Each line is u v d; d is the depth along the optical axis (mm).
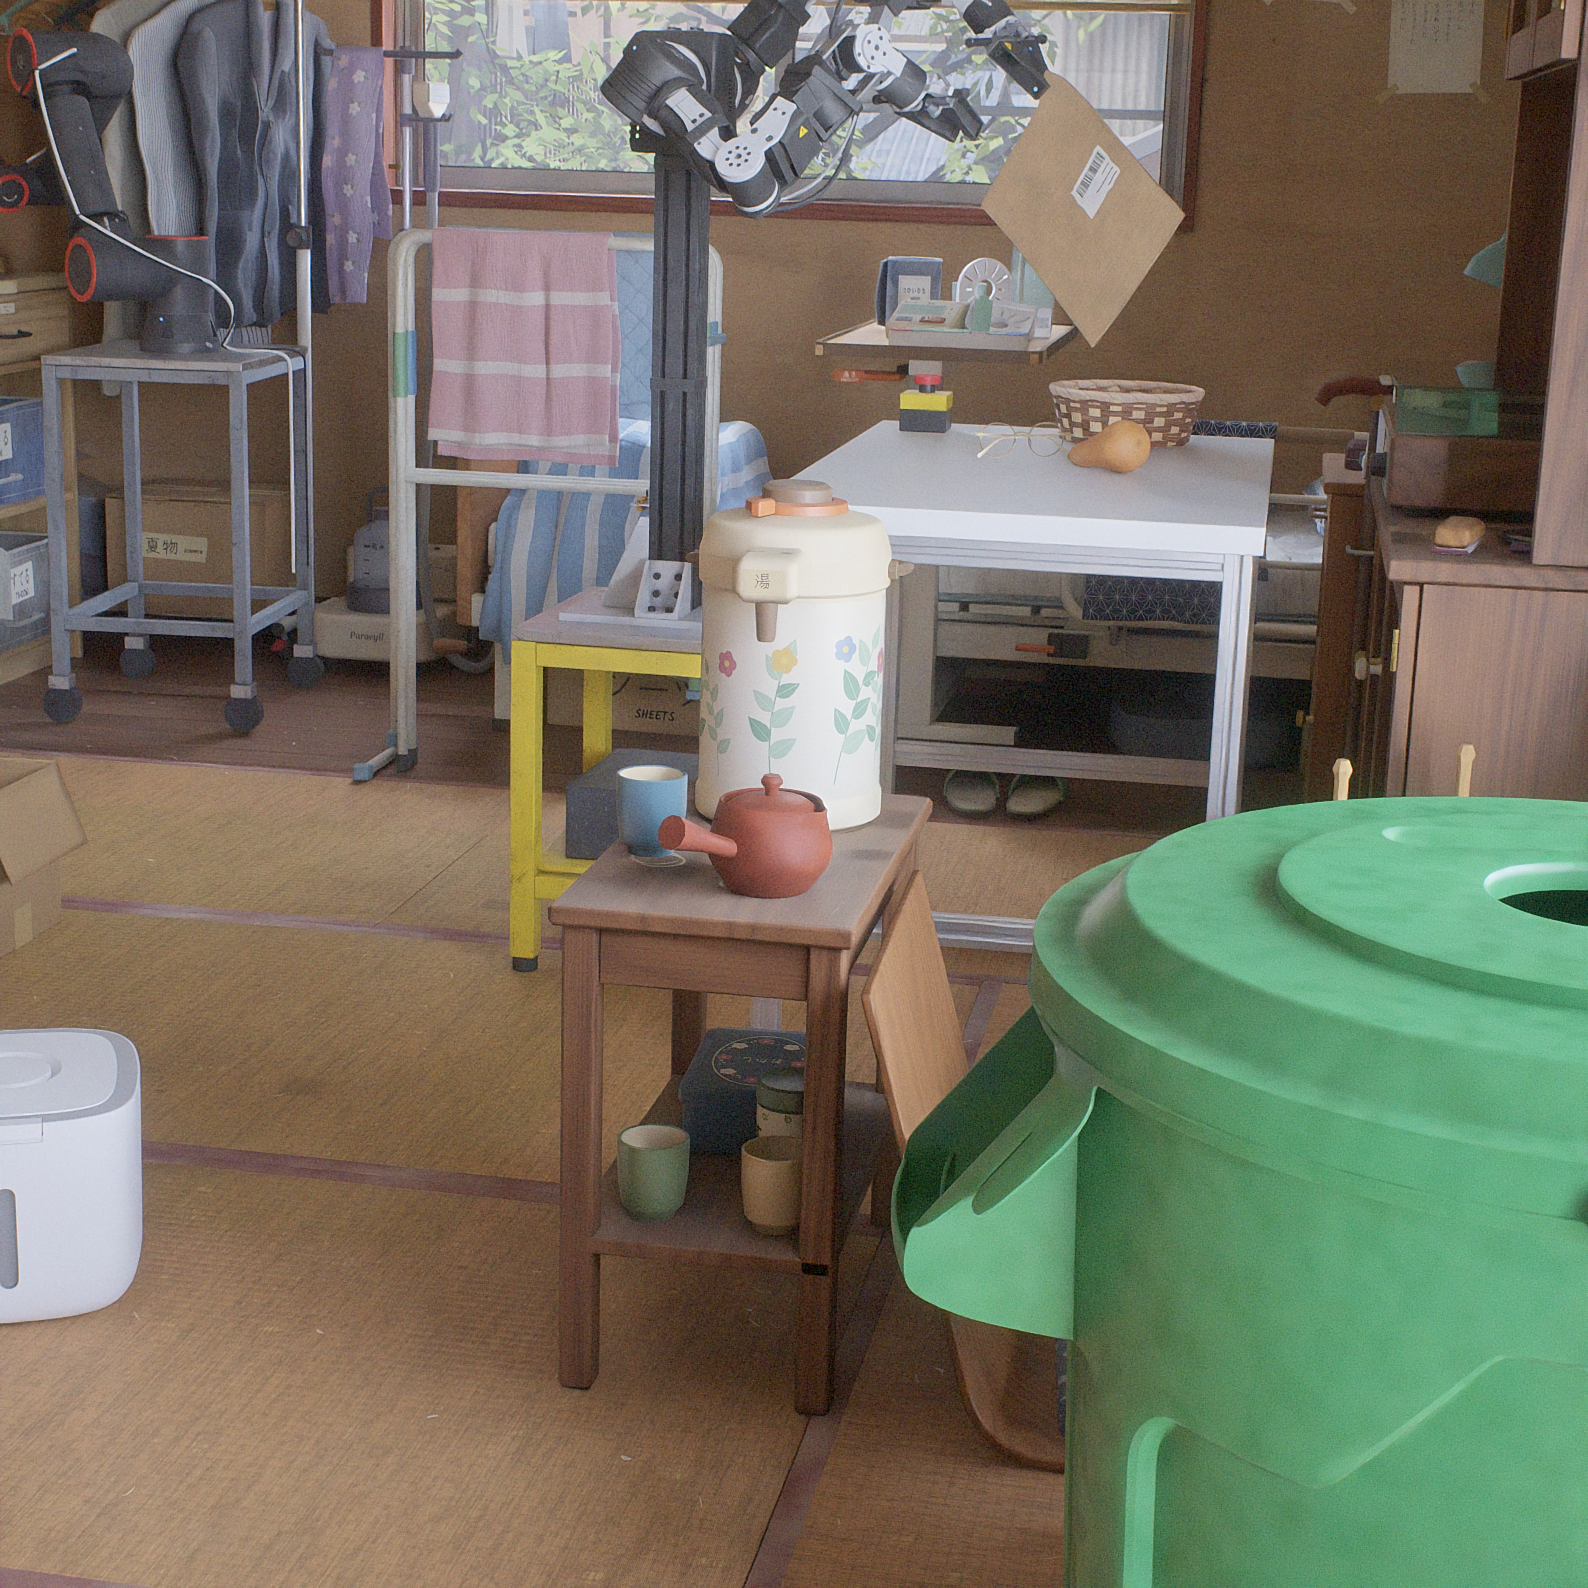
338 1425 2328
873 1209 2780
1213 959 1240
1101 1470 1307
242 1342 2482
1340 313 5466
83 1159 2467
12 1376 2402
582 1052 2328
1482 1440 1148
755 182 3170
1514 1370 1134
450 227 4548
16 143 5924
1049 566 3018
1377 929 1261
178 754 4782
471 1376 2427
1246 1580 1240
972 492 3182
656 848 2440
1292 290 5474
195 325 4978
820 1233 2325
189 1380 2404
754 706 2521
